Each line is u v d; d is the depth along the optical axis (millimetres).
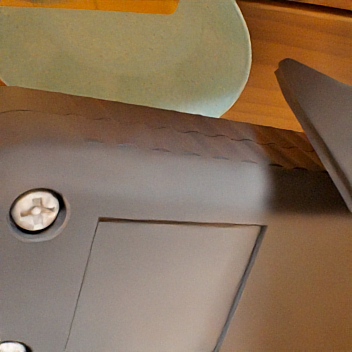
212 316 94
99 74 318
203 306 92
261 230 90
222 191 85
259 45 289
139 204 80
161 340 92
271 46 288
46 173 75
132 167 80
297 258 94
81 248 80
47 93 91
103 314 86
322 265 97
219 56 285
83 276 82
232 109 324
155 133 89
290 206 90
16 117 81
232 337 96
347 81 292
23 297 80
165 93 312
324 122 72
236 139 97
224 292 92
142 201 80
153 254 85
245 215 87
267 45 288
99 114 88
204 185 84
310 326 102
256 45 289
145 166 81
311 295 99
